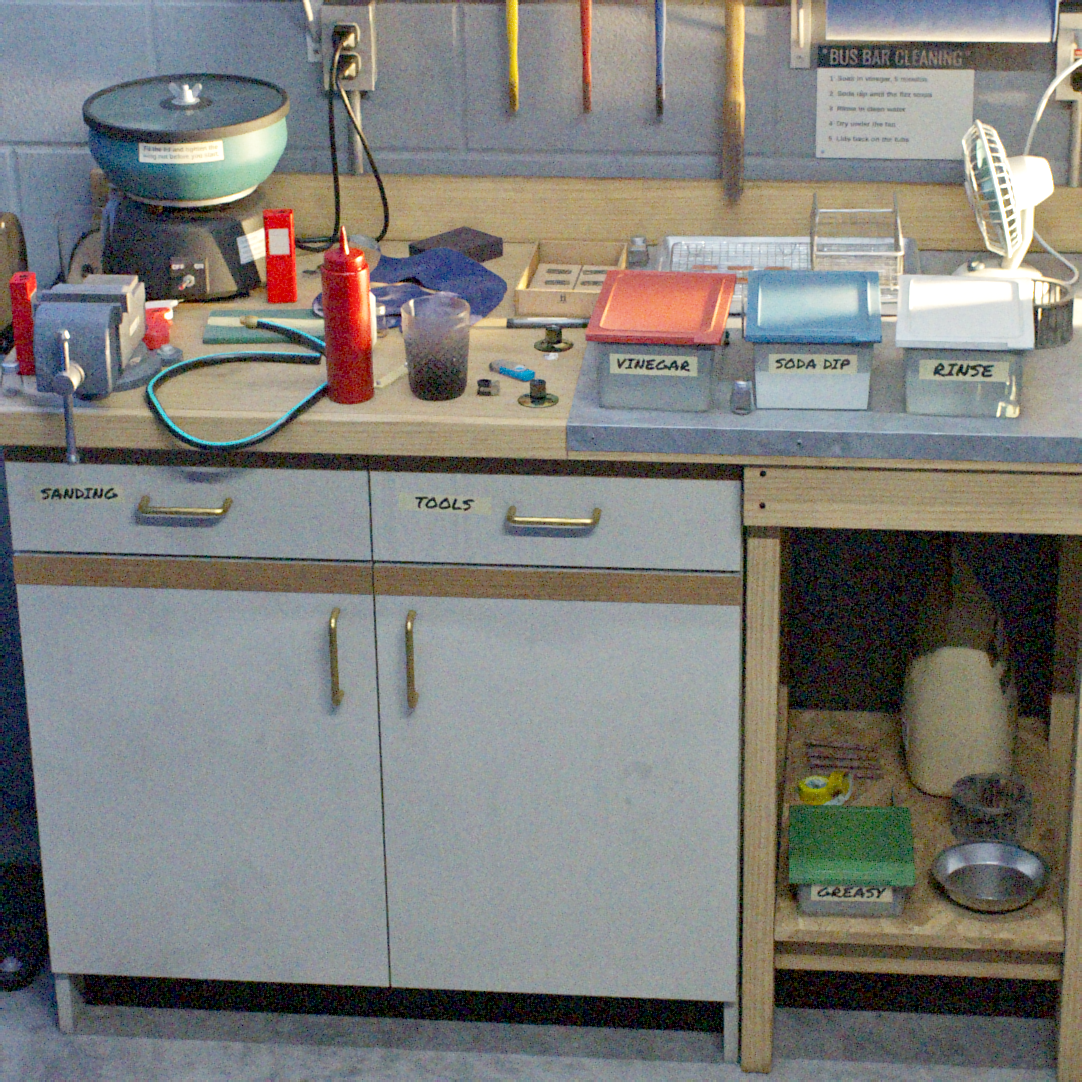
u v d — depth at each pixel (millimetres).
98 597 3825
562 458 3632
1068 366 3753
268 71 4162
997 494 3606
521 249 4176
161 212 4008
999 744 4161
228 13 4136
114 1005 4171
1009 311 3646
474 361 3802
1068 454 3564
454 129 4167
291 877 3956
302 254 4173
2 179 4263
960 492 3610
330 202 4203
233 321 3918
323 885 3956
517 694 3818
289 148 4204
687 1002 4075
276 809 3919
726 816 3856
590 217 4173
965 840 4099
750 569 3719
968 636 4102
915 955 3953
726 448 3605
